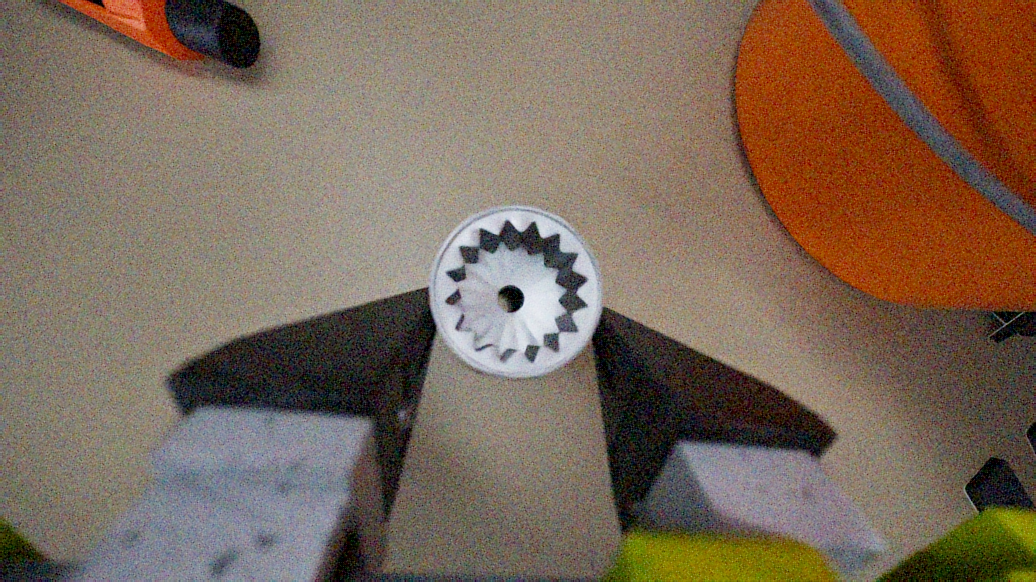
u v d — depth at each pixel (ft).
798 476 0.165
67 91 0.373
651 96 0.497
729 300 0.480
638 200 0.474
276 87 0.410
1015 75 0.246
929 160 0.312
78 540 0.330
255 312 0.379
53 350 0.344
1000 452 0.530
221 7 0.342
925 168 0.318
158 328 0.362
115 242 0.364
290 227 0.395
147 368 0.356
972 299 0.403
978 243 0.328
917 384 0.518
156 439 0.350
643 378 0.216
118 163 0.373
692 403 0.180
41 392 0.339
